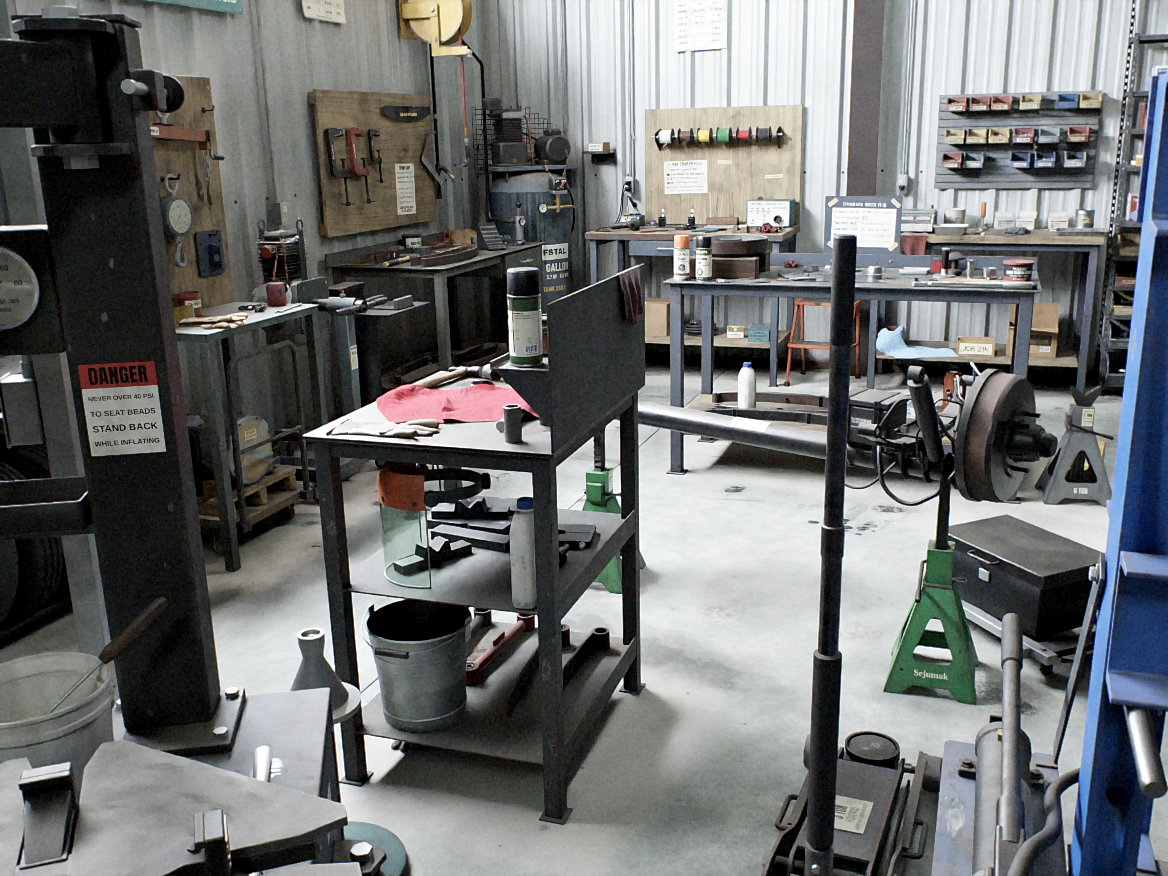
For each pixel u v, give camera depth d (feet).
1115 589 3.578
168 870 3.523
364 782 8.493
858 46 20.475
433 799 8.268
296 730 5.454
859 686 9.790
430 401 8.609
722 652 10.495
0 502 5.341
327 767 5.471
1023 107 19.800
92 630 5.868
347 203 18.246
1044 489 14.566
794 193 22.005
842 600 11.587
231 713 5.533
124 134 4.667
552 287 22.423
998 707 9.376
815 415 15.477
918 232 20.154
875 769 7.968
